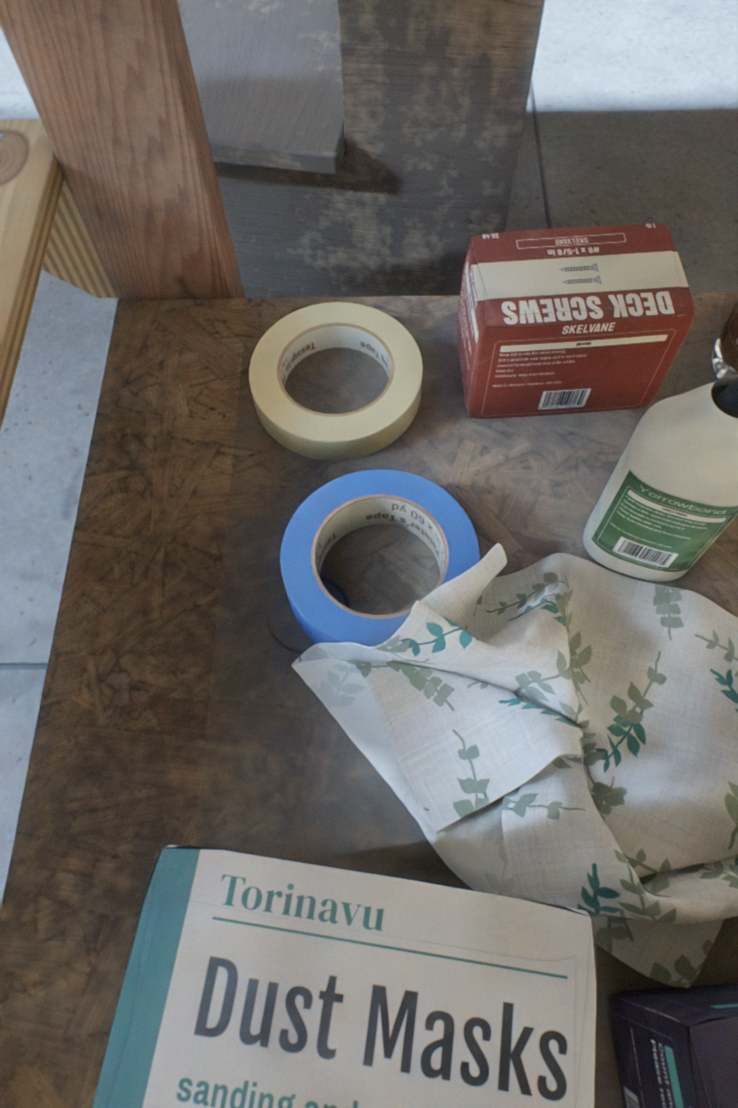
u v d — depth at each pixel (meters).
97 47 0.409
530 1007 0.215
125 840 0.412
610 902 0.349
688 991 0.351
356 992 0.218
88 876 0.404
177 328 0.564
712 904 0.355
